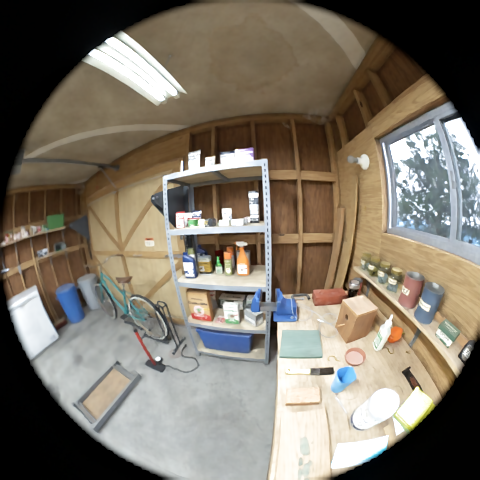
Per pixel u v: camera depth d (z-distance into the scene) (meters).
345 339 0.513
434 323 0.199
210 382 1.019
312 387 0.320
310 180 1.307
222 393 0.905
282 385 0.371
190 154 1.022
